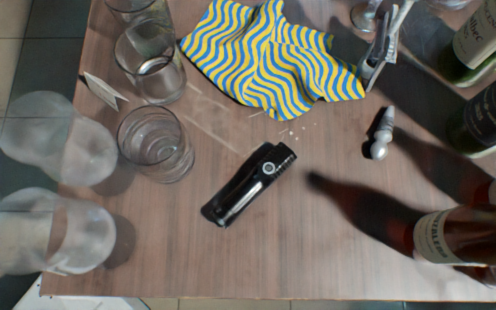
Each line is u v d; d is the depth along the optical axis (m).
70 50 1.582
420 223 0.415
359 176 0.483
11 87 1.533
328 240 0.458
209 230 0.466
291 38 0.549
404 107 0.512
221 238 0.462
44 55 1.577
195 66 0.540
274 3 0.530
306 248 0.456
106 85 0.518
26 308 0.908
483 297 0.434
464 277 0.441
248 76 0.508
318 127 0.506
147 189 0.484
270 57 0.528
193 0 0.577
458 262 0.355
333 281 0.443
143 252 0.459
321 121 0.508
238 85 0.504
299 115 0.512
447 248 0.352
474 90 0.518
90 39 0.559
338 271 0.447
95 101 0.526
